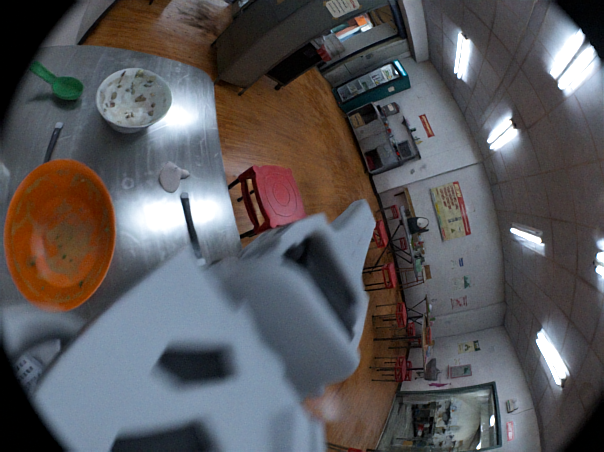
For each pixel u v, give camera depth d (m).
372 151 4.311
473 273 3.780
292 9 0.724
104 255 0.118
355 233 0.078
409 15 1.957
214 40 1.222
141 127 0.161
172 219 0.230
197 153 0.282
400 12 2.069
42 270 0.057
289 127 2.048
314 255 0.062
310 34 0.957
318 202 2.169
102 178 0.144
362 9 0.744
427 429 4.523
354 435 1.564
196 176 0.275
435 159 3.813
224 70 1.082
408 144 4.141
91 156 0.128
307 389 0.051
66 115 0.077
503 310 3.234
